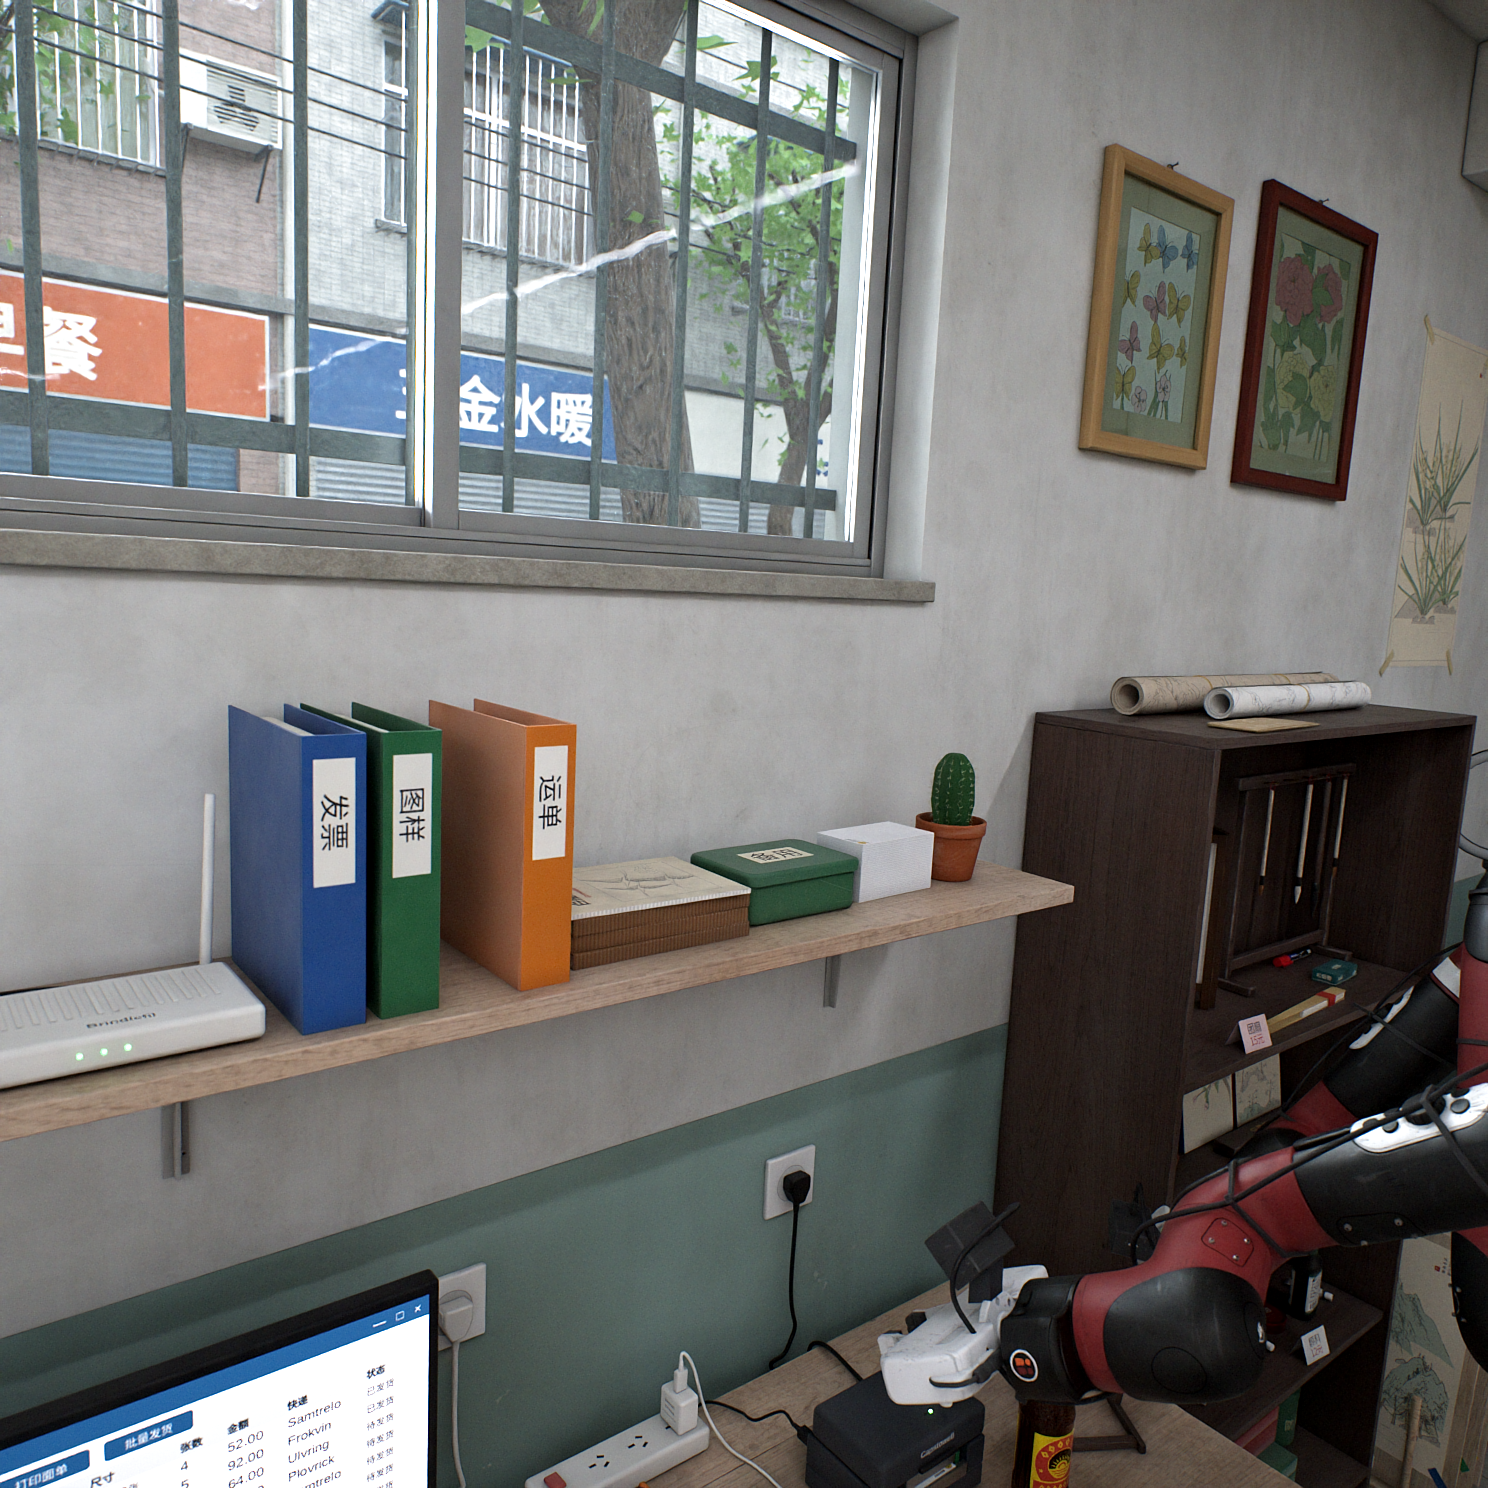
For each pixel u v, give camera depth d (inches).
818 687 57.27
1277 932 91.22
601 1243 53.60
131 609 37.69
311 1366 37.62
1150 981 62.96
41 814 36.91
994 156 59.71
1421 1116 33.14
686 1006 54.86
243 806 38.58
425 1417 40.60
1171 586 75.67
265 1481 37.19
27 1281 38.60
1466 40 90.80
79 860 37.78
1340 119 80.62
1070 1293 35.31
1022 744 68.16
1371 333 87.87
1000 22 58.61
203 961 37.20
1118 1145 65.10
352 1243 45.73
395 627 43.33
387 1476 39.98
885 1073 64.54
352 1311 38.31
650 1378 56.72
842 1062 62.27
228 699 39.97
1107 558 70.82
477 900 41.43
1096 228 65.68
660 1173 55.25
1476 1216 32.16
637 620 50.03
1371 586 93.97
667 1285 56.55
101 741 37.69
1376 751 85.98
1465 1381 87.20
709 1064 56.29
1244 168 74.09
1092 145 64.44
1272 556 83.31
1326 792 83.05
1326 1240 35.42
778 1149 60.06
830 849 52.31
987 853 67.56
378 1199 46.23
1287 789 88.85
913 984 65.05
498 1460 51.68
